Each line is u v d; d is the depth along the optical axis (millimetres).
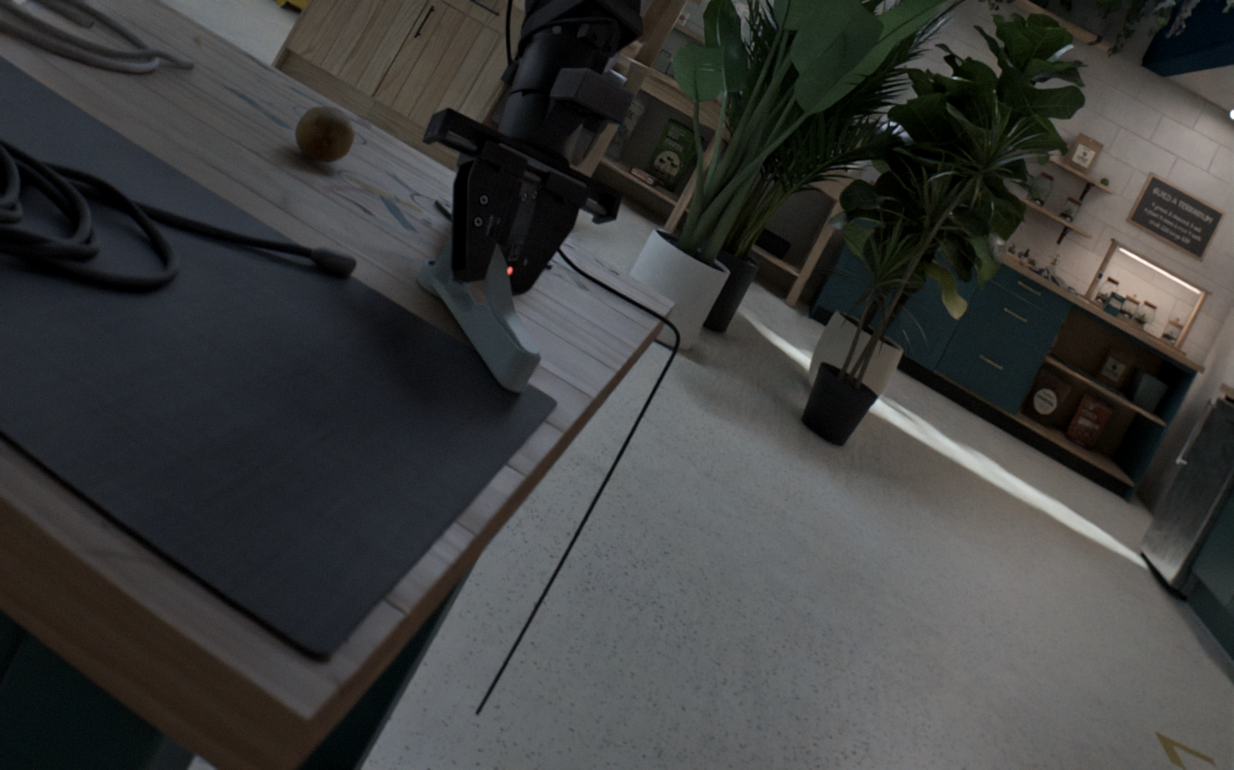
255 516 422
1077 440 7205
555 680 1890
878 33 4318
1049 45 5284
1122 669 3524
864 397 4429
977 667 2942
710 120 7356
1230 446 5090
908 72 5120
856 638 2733
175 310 555
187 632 339
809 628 2649
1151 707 3273
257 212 773
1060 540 4915
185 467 427
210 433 462
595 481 2826
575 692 1885
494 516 535
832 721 2247
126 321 515
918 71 5145
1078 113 7706
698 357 4609
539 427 672
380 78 5382
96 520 367
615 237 6181
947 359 7006
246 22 6548
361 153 1107
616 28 799
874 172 7785
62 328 474
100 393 443
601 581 2334
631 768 1746
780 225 7803
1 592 343
